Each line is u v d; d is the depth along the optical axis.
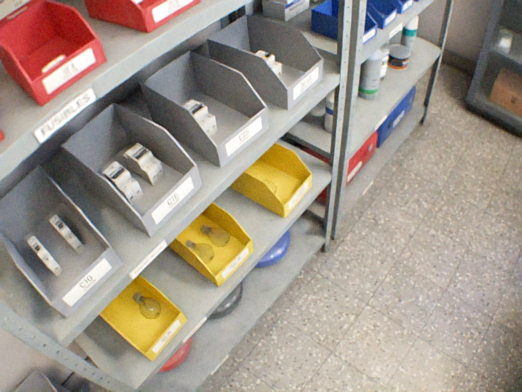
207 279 1.134
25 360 1.130
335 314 1.582
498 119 2.120
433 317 1.535
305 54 0.959
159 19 0.508
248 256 1.166
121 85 0.979
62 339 0.634
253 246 1.187
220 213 1.147
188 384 1.337
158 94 0.805
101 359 1.005
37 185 0.732
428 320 1.530
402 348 1.474
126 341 1.035
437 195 1.883
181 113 0.790
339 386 1.412
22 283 0.702
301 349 1.508
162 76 0.870
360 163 1.786
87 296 0.677
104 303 0.690
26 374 1.158
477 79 1.994
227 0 0.560
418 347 1.469
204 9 0.536
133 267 0.713
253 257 1.166
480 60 1.897
